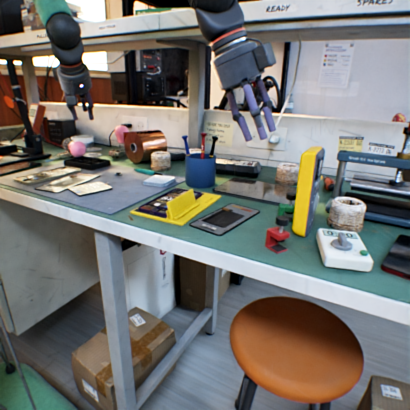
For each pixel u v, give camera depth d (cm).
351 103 219.0
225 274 153.3
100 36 82.8
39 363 114.0
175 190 68.6
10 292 99.2
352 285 37.5
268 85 170.1
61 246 114.3
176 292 153.4
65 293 120.4
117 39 80.9
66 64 75.3
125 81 152.6
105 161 90.8
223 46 49.0
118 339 70.5
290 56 229.1
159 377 94.0
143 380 97.4
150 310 132.5
